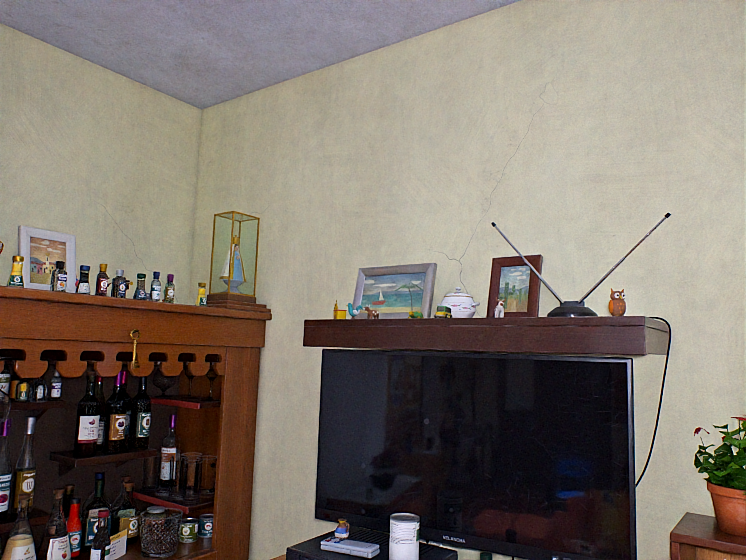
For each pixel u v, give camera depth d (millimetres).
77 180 2310
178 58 2323
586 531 1388
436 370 1613
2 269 2078
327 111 2321
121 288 1920
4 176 2096
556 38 1788
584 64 1727
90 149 2358
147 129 2572
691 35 1563
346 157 2235
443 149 1982
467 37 1977
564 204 1714
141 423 2255
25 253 1796
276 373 2321
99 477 2224
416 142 2051
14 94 2135
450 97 1989
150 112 2587
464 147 1934
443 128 1991
